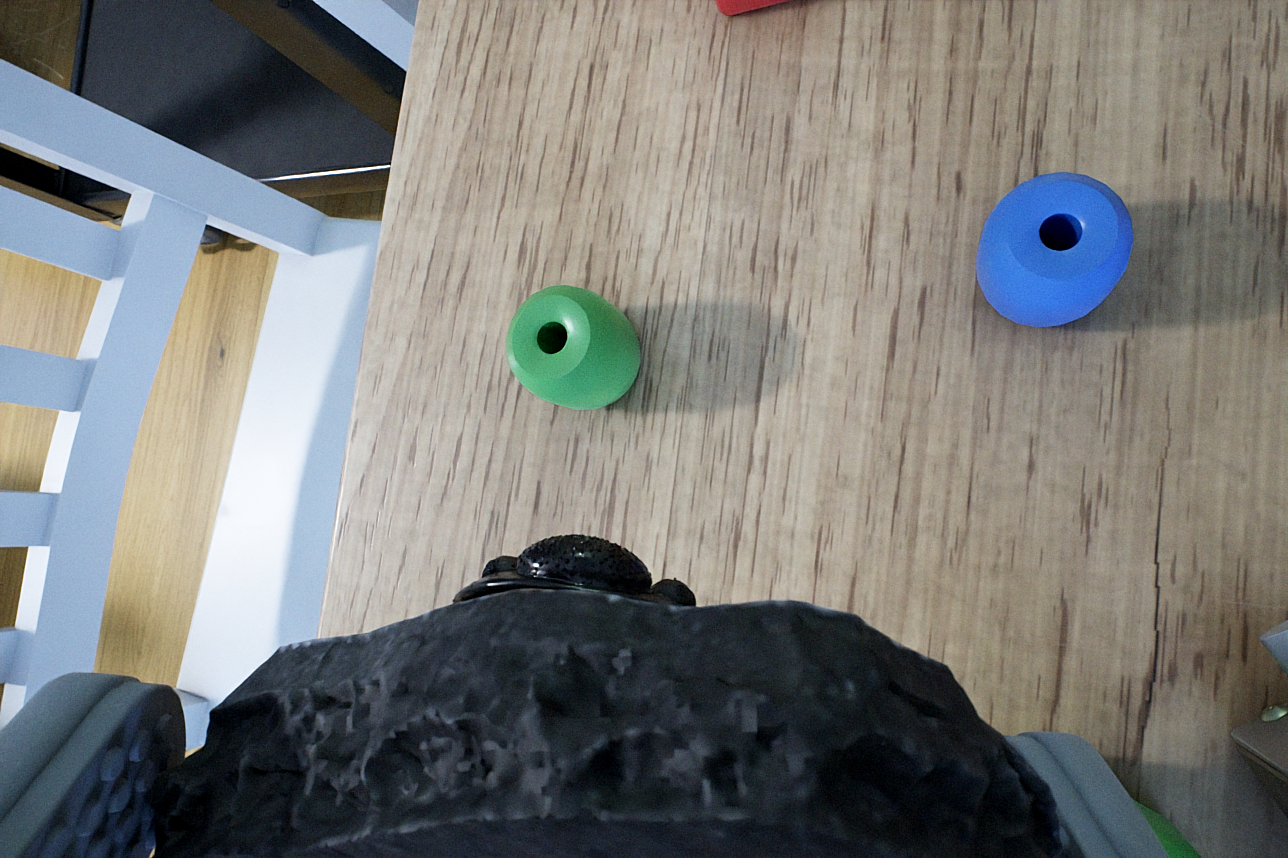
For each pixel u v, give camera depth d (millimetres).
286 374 584
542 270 197
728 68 188
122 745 75
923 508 164
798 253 178
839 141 178
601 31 200
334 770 70
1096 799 82
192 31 1026
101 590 505
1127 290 157
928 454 165
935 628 160
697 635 65
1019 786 63
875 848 54
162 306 507
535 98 203
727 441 178
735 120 186
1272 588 144
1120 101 162
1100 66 163
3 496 453
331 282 582
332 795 69
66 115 430
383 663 76
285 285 595
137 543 1204
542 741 59
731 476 176
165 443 1211
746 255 181
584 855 60
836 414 171
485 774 62
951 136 171
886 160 174
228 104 991
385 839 62
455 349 201
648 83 194
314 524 561
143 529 1204
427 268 207
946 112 172
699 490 178
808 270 177
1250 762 138
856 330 172
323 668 81
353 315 572
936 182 171
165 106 1025
